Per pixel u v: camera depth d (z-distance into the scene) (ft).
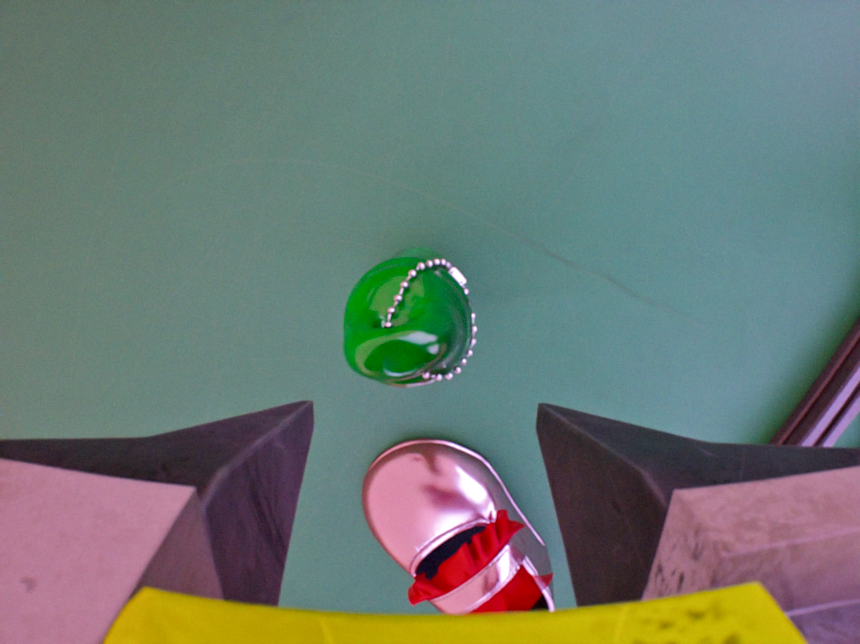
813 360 0.704
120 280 0.702
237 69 0.629
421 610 0.827
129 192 0.671
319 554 0.803
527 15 0.605
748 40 0.595
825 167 0.632
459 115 0.640
